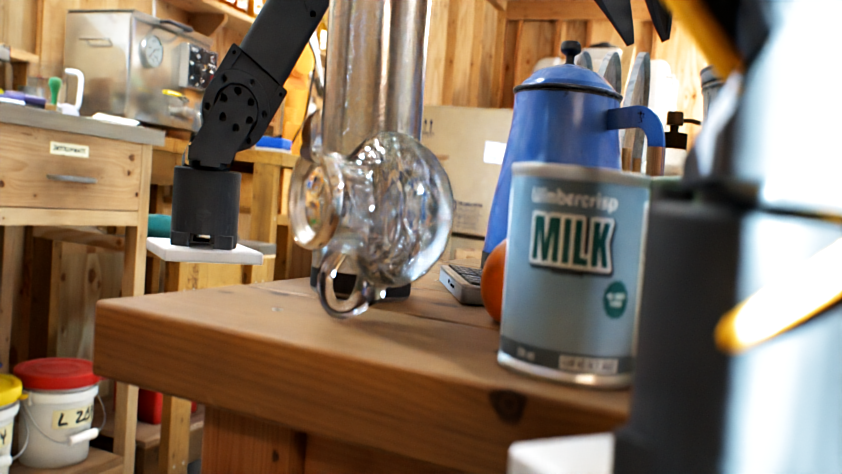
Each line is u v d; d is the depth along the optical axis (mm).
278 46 655
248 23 2972
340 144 503
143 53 2214
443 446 323
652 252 181
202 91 2457
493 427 314
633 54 5628
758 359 157
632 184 328
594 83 747
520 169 345
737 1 200
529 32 6963
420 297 564
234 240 663
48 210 1681
